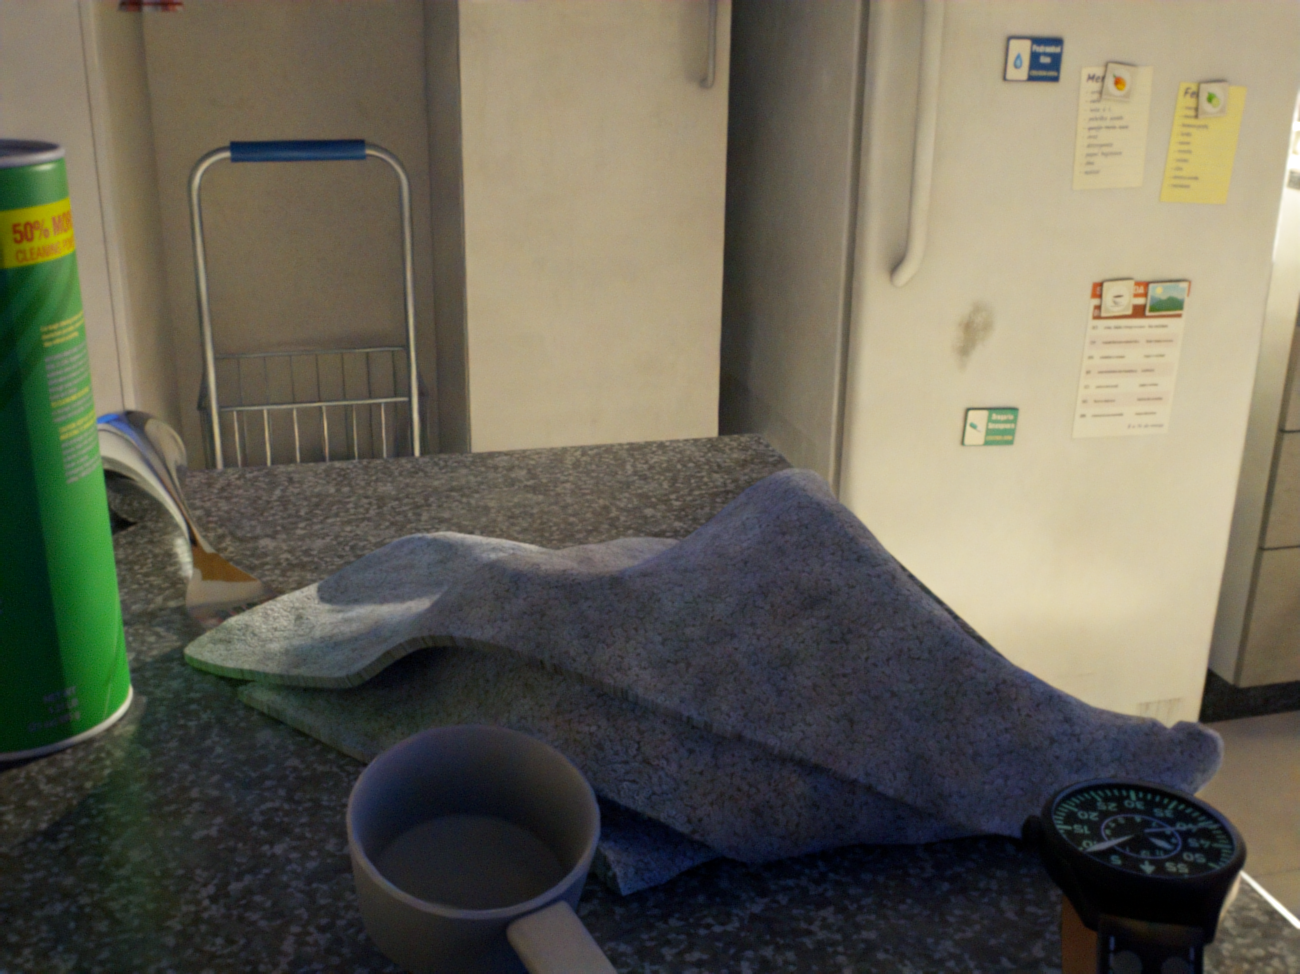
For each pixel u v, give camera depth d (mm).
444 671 439
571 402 1920
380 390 2265
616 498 647
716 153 1855
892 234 1680
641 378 1935
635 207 1851
